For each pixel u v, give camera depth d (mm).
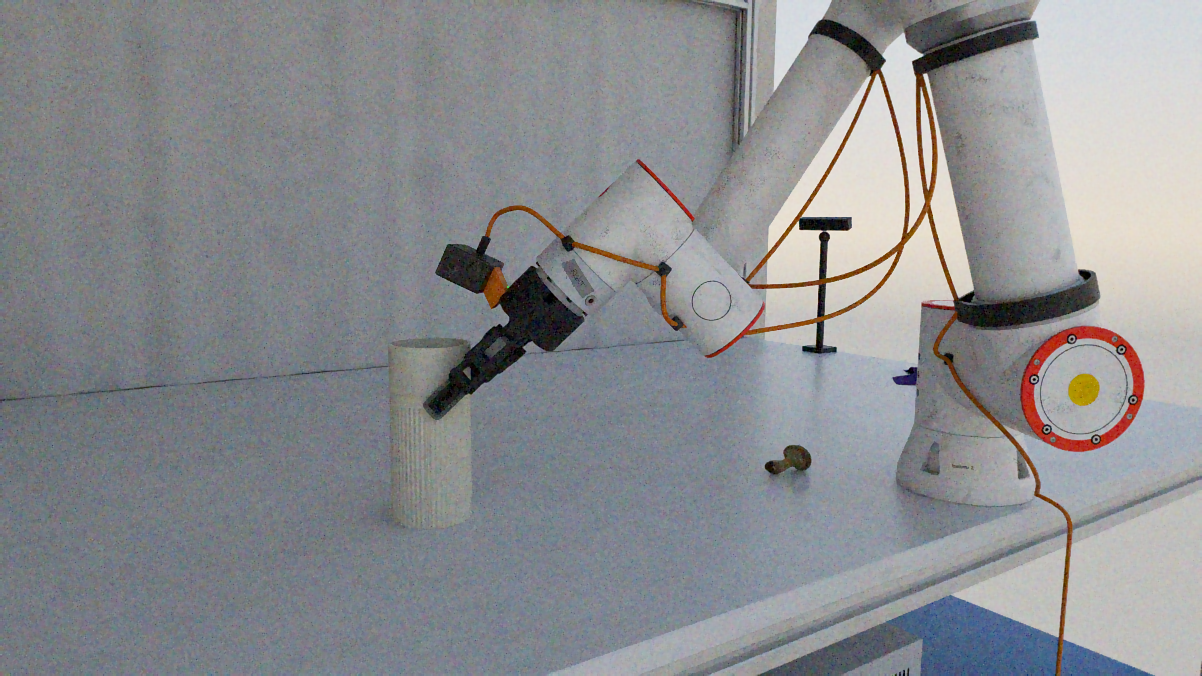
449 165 1796
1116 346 762
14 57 1345
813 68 875
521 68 1867
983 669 1527
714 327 793
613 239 775
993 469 910
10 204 1364
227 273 1568
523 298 793
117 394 1444
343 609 647
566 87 1942
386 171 1719
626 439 1177
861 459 1089
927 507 902
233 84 1536
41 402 1374
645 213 771
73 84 1398
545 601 665
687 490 951
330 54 1631
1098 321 772
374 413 1322
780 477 1005
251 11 1539
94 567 720
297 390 1497
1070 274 769
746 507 895
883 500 924
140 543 775
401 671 558
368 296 1728
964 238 808
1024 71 739
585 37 1959
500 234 1885
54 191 1397
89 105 1413
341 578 704
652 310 2167
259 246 1591
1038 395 762
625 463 1057
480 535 805
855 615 765
